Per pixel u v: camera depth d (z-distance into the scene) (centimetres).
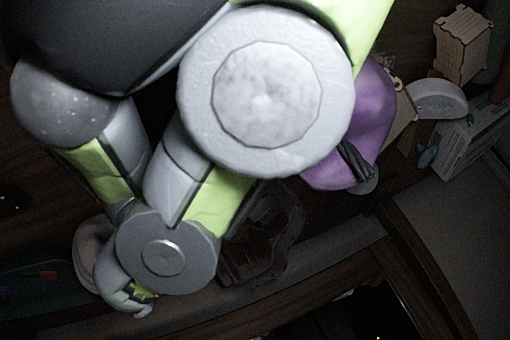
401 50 24.8
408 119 25.6
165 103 9.3
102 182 5.7
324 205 43.4
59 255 25.5
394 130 25.9
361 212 53.5
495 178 59.0
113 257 5.5
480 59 23.3
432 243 50.6
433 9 21.7
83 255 23.0
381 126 11.9
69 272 30.3
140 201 5.2
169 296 48.6
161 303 47.8
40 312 32.0
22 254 25.4
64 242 26.8
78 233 24.3
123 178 5.6
